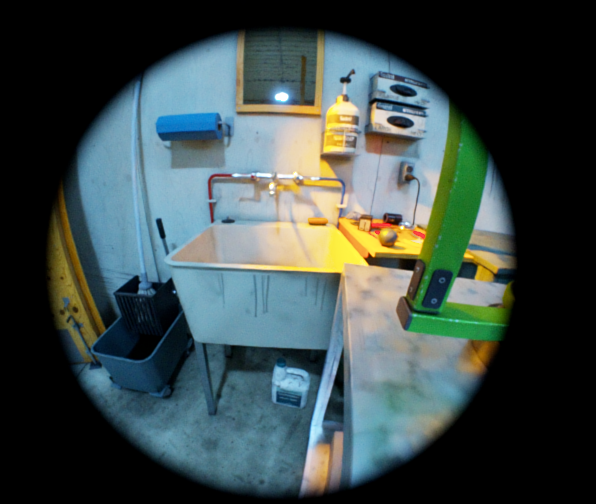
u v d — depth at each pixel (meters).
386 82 0.740
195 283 0.604
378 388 0.220
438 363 0.248
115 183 1.014
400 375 0.235
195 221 1.095
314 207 1.047
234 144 0.936
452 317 0.200
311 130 0.902
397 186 0.988
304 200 1.034
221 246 1.015
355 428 0.180
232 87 0.833
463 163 0.146
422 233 0.819
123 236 1.140
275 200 1.039
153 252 1.178
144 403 0.965
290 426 0.930
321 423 0.817
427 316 0.203
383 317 0.338
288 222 1.064
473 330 0.194
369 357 0.262
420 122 0.797
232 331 0.693
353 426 0.182
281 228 0.977
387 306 0.367
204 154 0.956
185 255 0.702
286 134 0.913
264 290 0.608
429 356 0.260
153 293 1.051
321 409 0.758
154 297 0.960
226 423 0.926
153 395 0.930
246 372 1.207
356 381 0.229
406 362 0.252
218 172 0.990
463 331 0.197
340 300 0.547
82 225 1.115
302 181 0.997
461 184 0.152
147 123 0.893
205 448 0.809
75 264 0.963
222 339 0.714
